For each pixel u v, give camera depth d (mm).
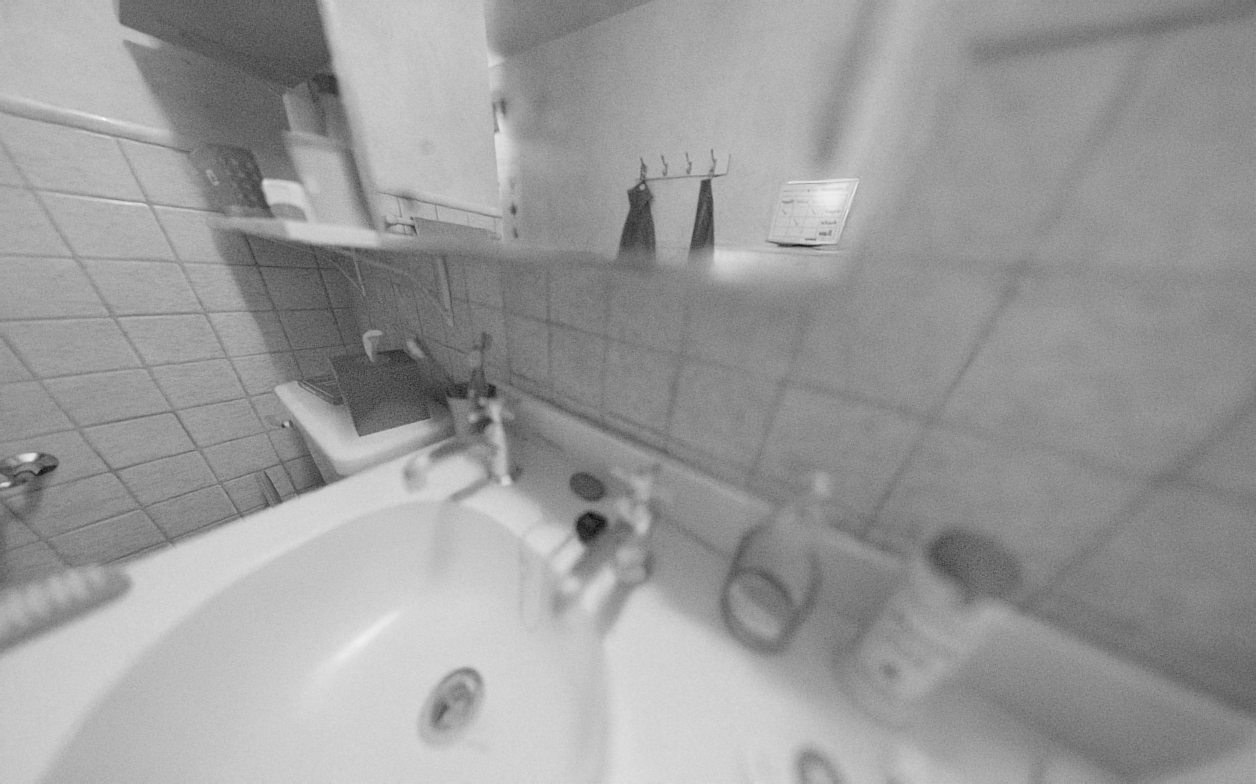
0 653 206
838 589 279
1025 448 198
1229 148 134
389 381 535
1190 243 146
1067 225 163
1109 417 175
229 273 674
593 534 327
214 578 265
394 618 365
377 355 574
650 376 350
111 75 514
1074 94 151
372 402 526
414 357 722
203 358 678
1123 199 152
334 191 342
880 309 218
